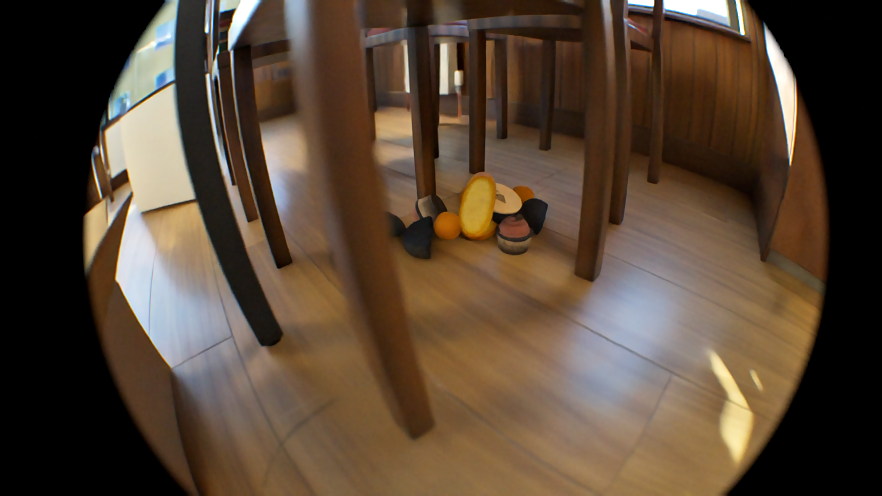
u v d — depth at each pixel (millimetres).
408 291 489
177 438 207
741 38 569
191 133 228
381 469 252
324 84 137
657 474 210
